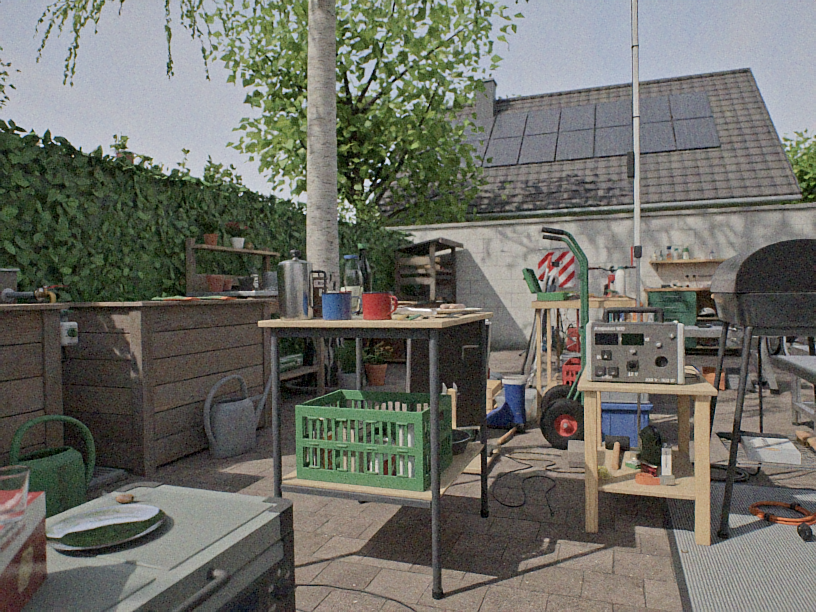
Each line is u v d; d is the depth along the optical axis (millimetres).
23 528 717
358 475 1656
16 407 2094
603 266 7895
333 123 4834
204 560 844
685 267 7554
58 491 1997
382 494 1601
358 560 1778
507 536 1936
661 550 1811
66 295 3205
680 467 2140
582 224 7976
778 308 1851
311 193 4841
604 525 2013
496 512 2148
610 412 2995
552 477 2544
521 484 2458
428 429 1737
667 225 7616
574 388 3381
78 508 1060
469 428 2918
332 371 4905
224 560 878
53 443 2217
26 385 2130
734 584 1587
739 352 7365
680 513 2100
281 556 1030
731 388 4640
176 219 4064
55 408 2227
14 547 691
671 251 7510
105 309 2720
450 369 2824
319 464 1700
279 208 5232
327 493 1649
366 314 1613
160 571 811
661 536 1914
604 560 1750
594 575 1659
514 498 2292
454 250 8439
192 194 4192
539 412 3588
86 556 862
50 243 3124
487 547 1855
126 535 924
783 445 1975
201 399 3031
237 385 3320
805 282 1817
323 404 1873
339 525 2051
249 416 3045
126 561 839
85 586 765
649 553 1792
